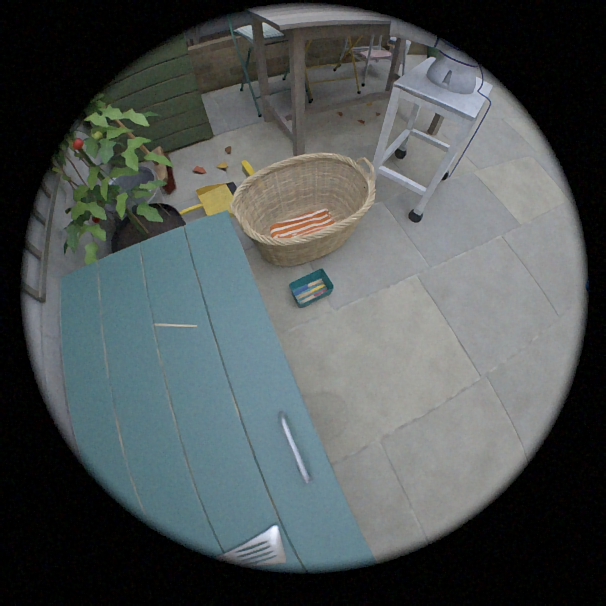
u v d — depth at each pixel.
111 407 0.430
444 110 0.771
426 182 1.384
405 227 1.250
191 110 1.337
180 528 0.349
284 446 0.411
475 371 0.964
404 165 1.440
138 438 0.410
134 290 0.530
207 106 1.720
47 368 0.541
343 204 1.241
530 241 1.226
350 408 0.914
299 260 1.099
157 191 1.089
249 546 0.342
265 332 0.493
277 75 1.753
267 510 0.369
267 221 1.246
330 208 1.299
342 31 0.834
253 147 1.503
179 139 1.450
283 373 0.462
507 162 1.497
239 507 0.370
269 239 0.889
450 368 0.968
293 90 0.999
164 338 0.487
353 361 0.984
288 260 1.077
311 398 0.929
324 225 1.225
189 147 1.519
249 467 0.397
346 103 1.430
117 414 0.426
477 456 0.828
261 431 0.421
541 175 1.464
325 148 1.496
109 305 0.516
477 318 1.052
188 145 1.528
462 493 0.776
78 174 0.927
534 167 1.494
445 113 0.777
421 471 0.818
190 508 0.366
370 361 0.984
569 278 1.135
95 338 0.485
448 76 0.771
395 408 0.912
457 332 1.028
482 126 1.657
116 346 0.479
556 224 1.285
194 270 0.551
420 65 0.878
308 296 1.093
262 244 0.942
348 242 1.212
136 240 0.925
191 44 1.583
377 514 0.764
